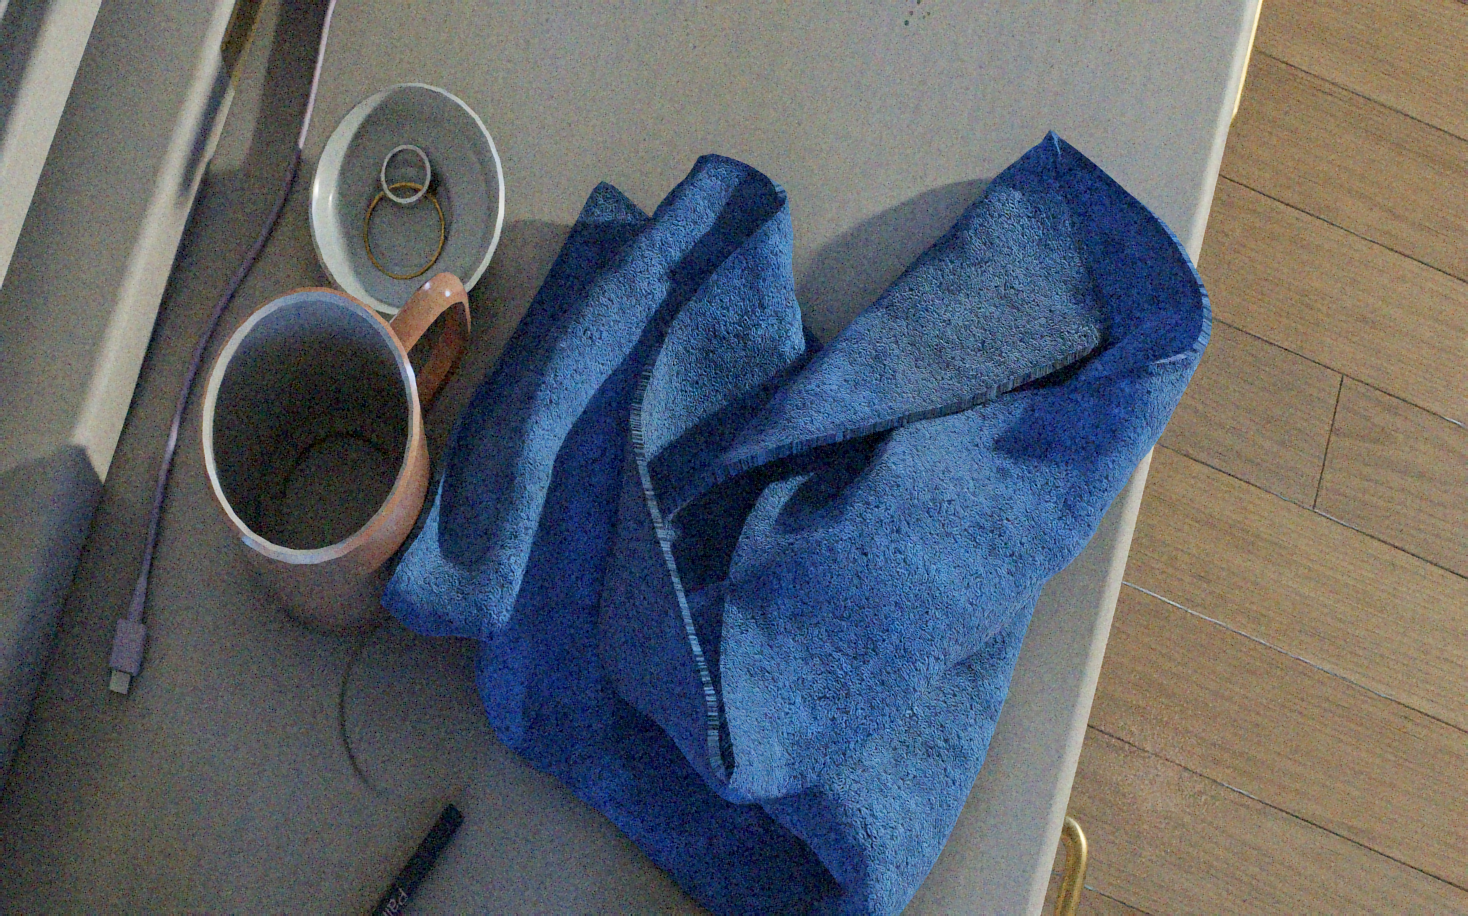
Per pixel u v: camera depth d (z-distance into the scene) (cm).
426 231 107.5
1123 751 180.5
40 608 101.2
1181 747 180.5
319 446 105.3
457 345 103.0
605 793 101.1
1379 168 190.4
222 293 107.1
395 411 103.3
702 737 96.4
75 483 101.6
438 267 106.8
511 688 100.3
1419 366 186.9
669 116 109.1
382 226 107.5
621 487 103.2
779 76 109.6
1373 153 190.7
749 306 104.1
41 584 100.6
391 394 101.9
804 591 99.3
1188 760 180.3
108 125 104.3
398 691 103.5
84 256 103.0
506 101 109.3
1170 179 108.5
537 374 101.7
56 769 102.8
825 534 99.7
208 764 102.8
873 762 99.5
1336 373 186.8
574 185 108.4
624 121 109.1
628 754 101.6
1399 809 179.5
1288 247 189.0
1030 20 110.1
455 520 100.3
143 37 105.1
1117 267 106.9
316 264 107.7
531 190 108.4
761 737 97.2
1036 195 106.7
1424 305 188.0
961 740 100.9
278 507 104.7
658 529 98.7
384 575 99.5
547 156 108.7
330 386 103.8
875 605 99.5
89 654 103.9
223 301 106.9
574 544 102.3
